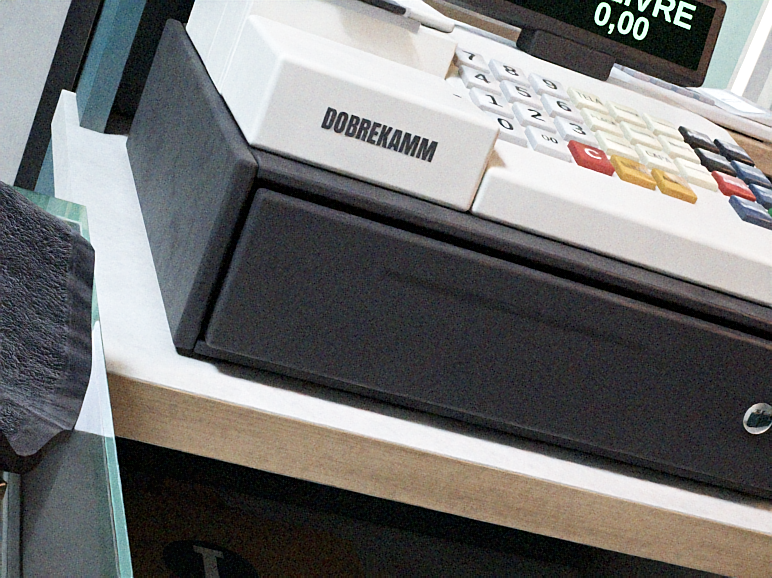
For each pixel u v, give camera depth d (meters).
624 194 0.762
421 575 1.212
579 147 0.782
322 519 1.246
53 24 2.672
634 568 1.259
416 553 1.249
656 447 0.744
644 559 1.248
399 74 0.749
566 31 0.936
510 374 0.710
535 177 0.729
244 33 0.761
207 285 0.672
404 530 1.285
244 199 0.662
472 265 0.684
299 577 1.096
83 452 0.407
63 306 0.445
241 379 0.684
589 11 0.938
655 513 0.728
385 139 0.696
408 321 0.687
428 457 0.687
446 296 0.687
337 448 0.674
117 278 0.755
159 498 1.135
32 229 0.459
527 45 0.941
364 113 0.690
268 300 0.667
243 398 0.662
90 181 0.912
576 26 0.937
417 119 0.697
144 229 0.856
